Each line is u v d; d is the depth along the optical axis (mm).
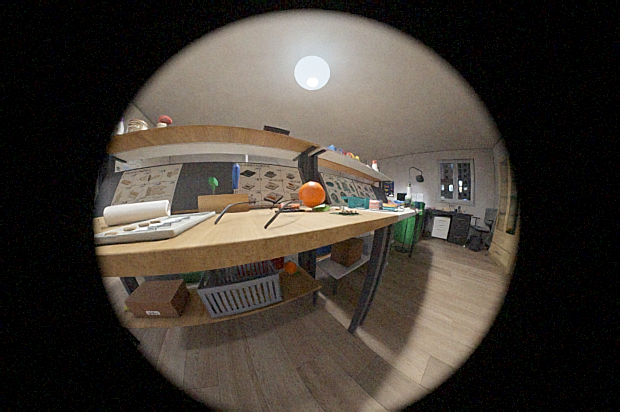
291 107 1468
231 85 791
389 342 358
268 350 375
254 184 568
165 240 74
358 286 908
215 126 351
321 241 153
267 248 114
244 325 505
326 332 504
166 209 225
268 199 580
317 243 150
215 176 470
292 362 324
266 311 650
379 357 293
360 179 4236
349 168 1137
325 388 194
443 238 1676
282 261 881
